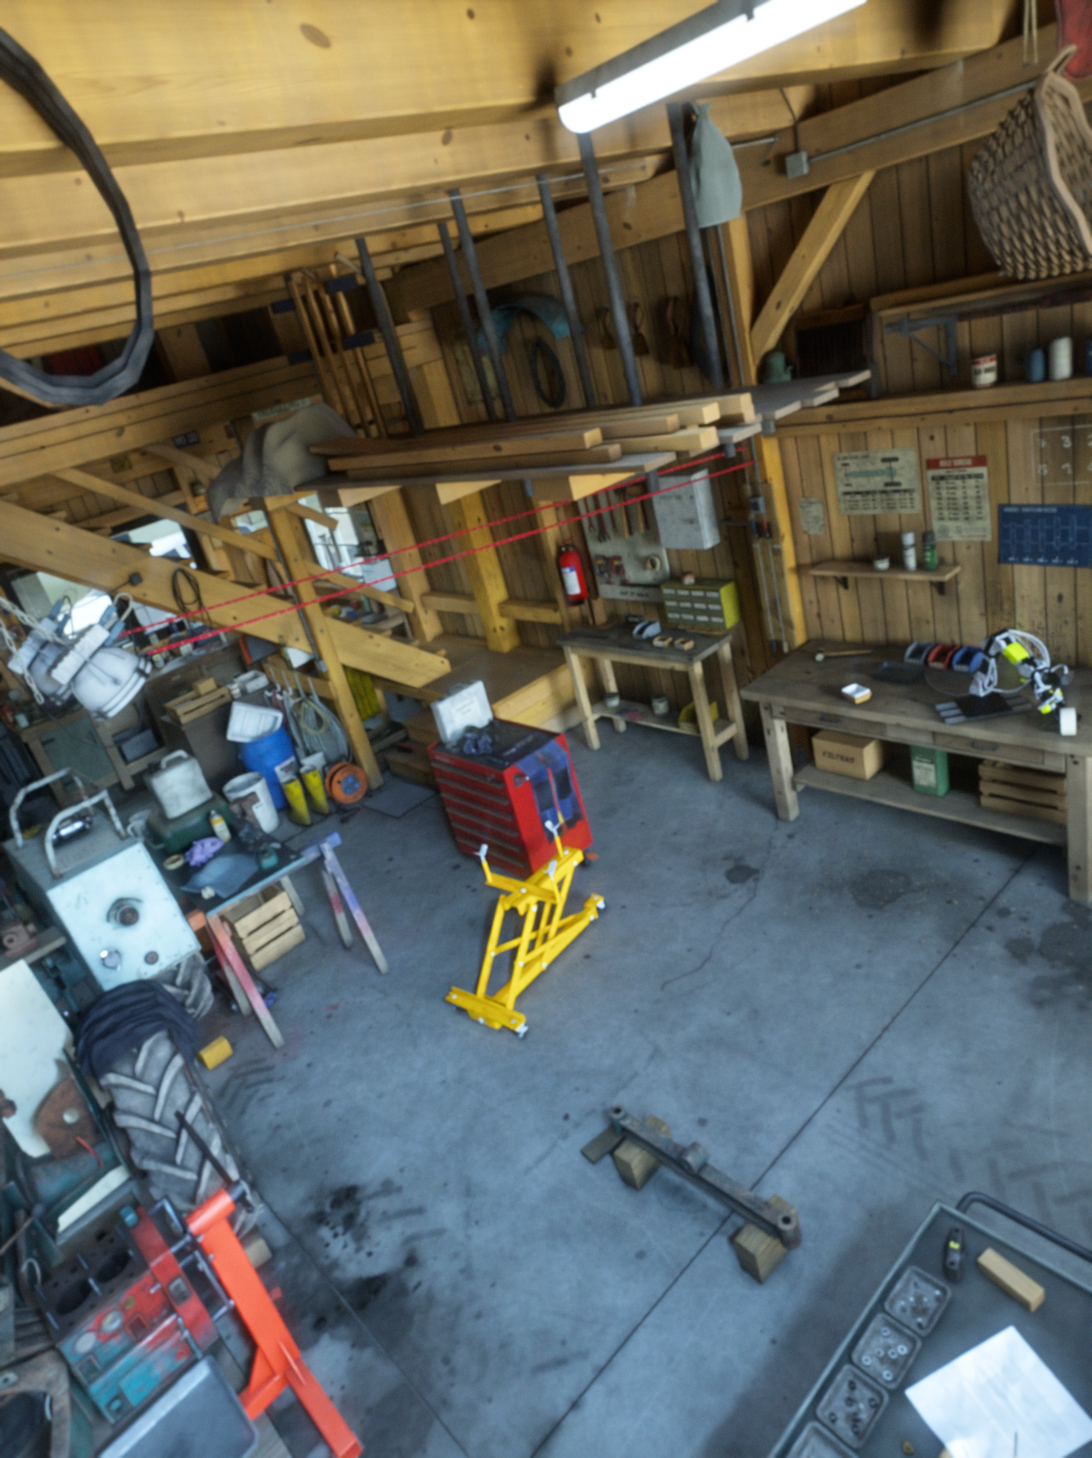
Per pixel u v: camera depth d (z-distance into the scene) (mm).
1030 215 2202
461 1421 2961
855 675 5085
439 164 3083
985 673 4283
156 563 6088
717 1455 2713
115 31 1664
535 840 5272
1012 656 4104
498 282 5983
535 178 4391
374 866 6236
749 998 4308
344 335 7829
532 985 4761
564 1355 3062
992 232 2280
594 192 3210
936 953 4277
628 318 5619
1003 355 4210
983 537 4636
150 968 4470
